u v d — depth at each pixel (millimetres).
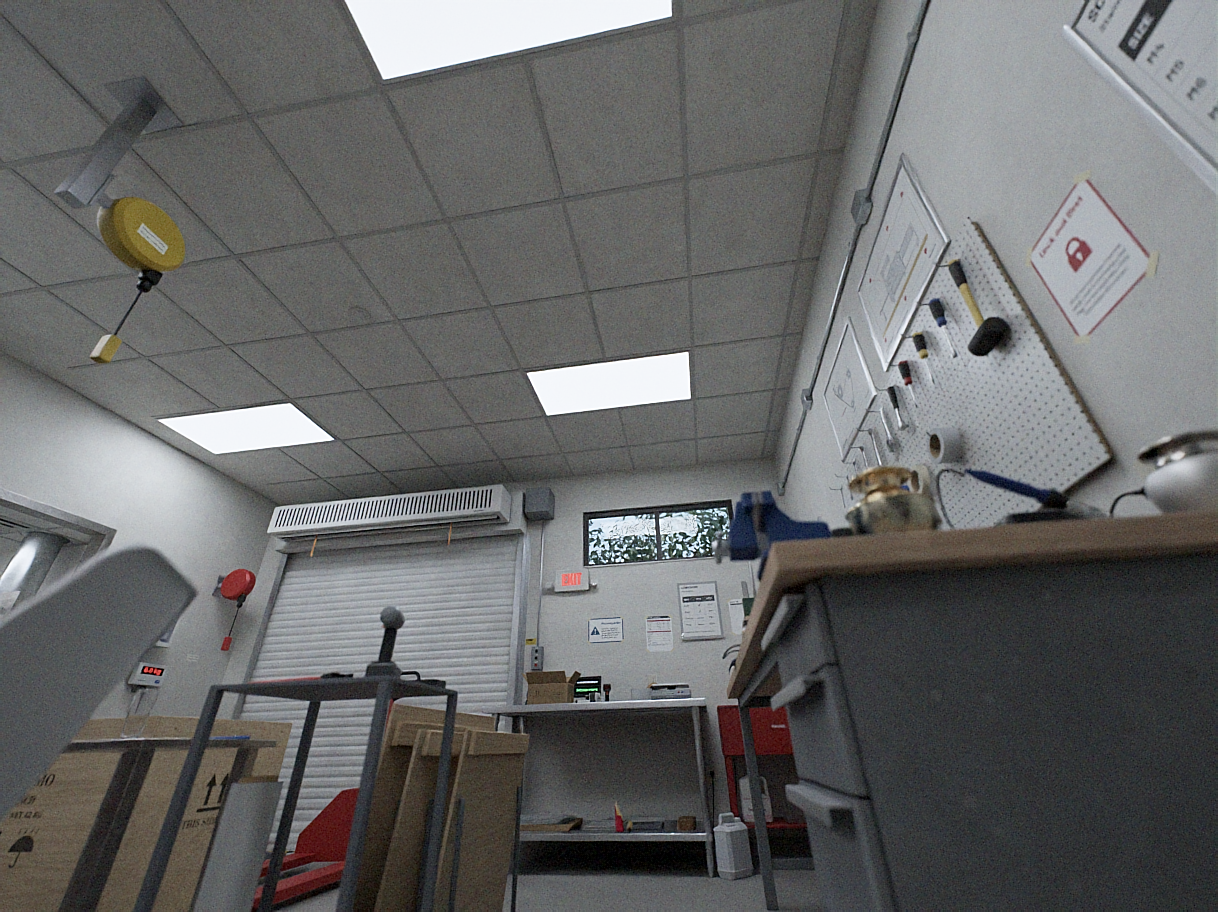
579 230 2705
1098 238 1065
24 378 3516
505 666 4291
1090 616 720
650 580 4481
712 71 2087
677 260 2884
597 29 1952
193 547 4561
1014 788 644
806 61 2065
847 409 2663
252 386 3788
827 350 2908
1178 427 940
